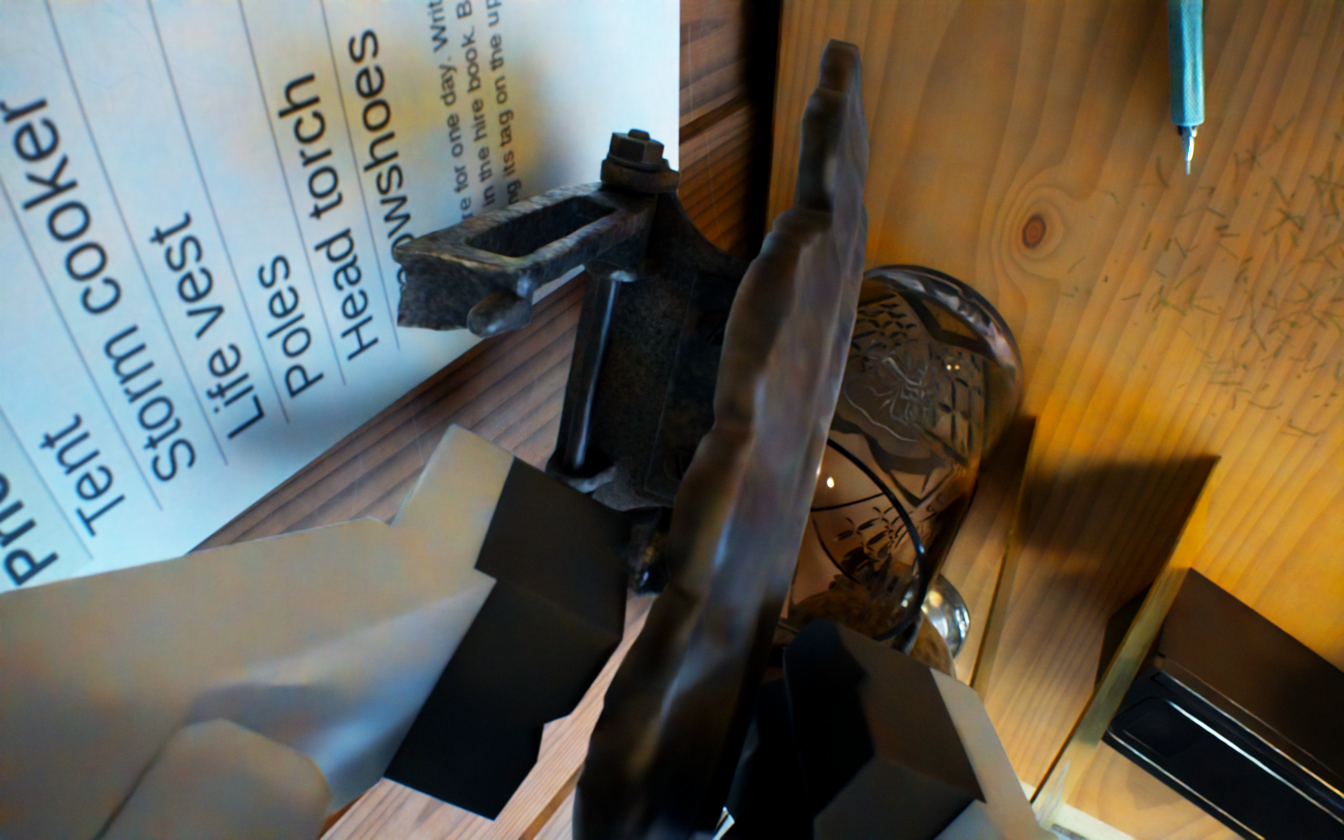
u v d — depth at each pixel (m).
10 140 0.103
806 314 0.059
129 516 0.141
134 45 0.112
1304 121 0.188
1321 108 0.184
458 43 0.164
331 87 0.144
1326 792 0.227
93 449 0.131
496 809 0.053
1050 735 0.363
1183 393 0.246
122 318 0.127
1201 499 0.235
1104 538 0.292
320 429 0.173
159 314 0.133
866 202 0.277
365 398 0.180
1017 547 0.266
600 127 0.213
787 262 0.055
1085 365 0.261
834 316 0.065
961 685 0.066
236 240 0.140
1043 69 0.221
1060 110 0.224
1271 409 0.231
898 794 0.052
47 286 0.115
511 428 0.246
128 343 0.130
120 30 0.110
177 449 0.145
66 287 0.117
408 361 0.187
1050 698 0.351
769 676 0.309
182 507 0.150
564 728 0.361
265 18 0.128
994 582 0.334
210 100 0.126
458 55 0.165
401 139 0.162
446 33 0.160
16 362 0.115
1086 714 0.186
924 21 0.233
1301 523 0.243
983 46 0.227
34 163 0.107
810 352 0.059
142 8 0.111
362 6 0.142
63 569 0.133
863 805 0.053
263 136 0.137
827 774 0.055
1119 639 0.282
